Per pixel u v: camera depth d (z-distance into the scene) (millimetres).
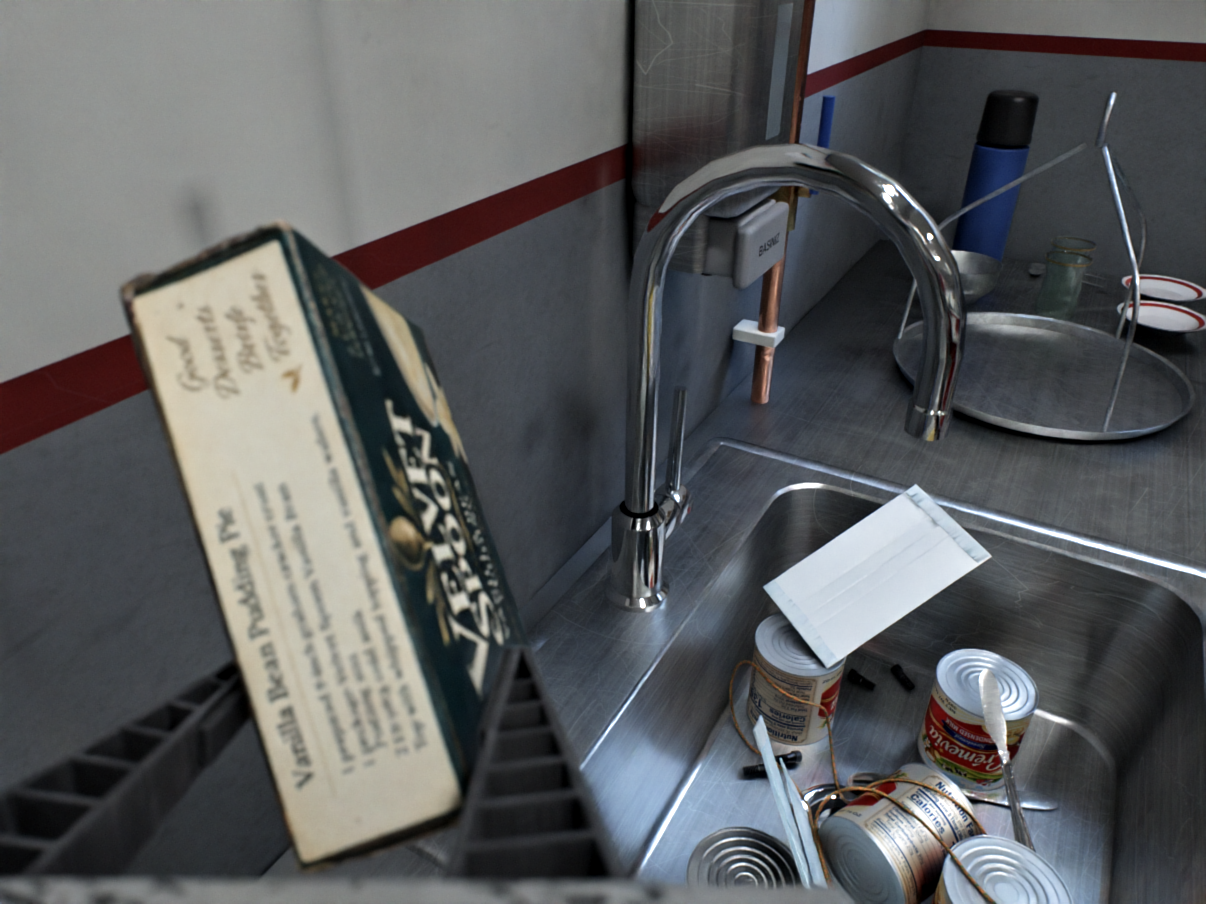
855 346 1127
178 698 151
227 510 151
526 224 564
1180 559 741
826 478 850
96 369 335
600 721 588
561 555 738
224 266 156
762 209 674
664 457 891
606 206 650
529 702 147
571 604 688
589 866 110
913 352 1102
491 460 601
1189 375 1056
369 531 148
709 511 801
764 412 971
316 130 397
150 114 327
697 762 766
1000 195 1283
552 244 598
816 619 774
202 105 345
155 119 330
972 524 785
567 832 120
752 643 859
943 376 488
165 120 333
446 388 535
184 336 156
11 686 338
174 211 346
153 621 389
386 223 452
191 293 157
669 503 697
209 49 341
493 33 487
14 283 301
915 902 613
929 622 841
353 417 152
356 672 147
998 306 1249
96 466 345
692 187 513
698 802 733
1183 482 851
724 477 851
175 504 383
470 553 195
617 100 624
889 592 766
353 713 146
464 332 536
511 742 136
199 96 343
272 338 153
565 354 654
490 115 503
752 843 605
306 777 146
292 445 151
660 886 75
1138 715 745
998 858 595
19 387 311
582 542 769
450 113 473
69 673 359
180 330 156
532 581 704
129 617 377
